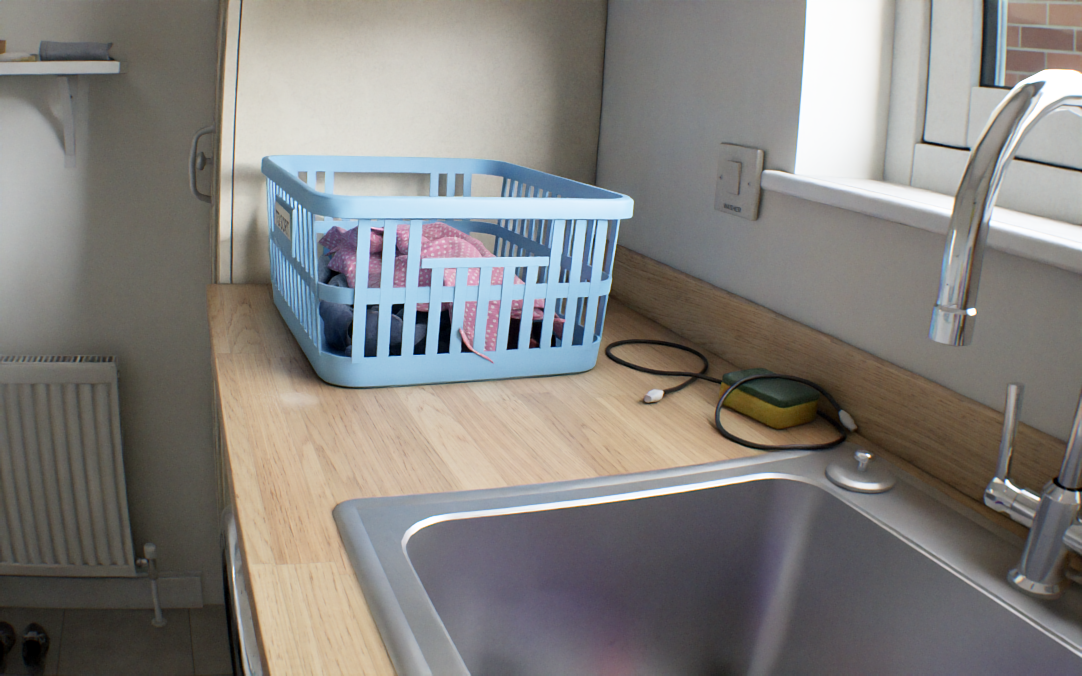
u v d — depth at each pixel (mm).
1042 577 500
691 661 744
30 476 1638
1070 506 487
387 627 488
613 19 1388
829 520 696
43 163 1611
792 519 730
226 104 1247
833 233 904
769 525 738
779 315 981
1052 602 489
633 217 1338
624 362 1032
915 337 782
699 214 1163
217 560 1892
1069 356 599
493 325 979
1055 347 615
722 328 1076
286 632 477
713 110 1126
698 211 1166
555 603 683
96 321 1707
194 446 1825
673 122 1223
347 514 626
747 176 1035
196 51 1669
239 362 952
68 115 1557
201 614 1860
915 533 613
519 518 659
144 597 1837
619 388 953
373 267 1079
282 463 710
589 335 982
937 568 569
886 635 607
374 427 804
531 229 1205
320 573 548
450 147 1367
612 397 923
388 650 469
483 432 811
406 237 1062
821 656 676
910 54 953
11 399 1592
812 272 939
